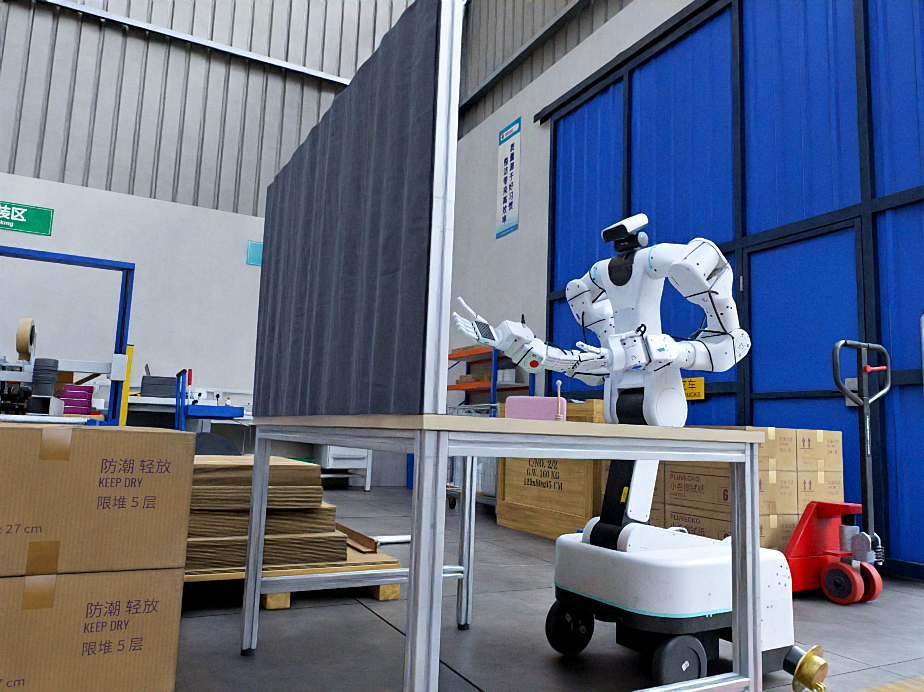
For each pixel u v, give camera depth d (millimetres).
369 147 1409
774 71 4655
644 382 2071
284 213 2035
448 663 2058
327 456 7572
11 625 1205
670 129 5515
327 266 1582
